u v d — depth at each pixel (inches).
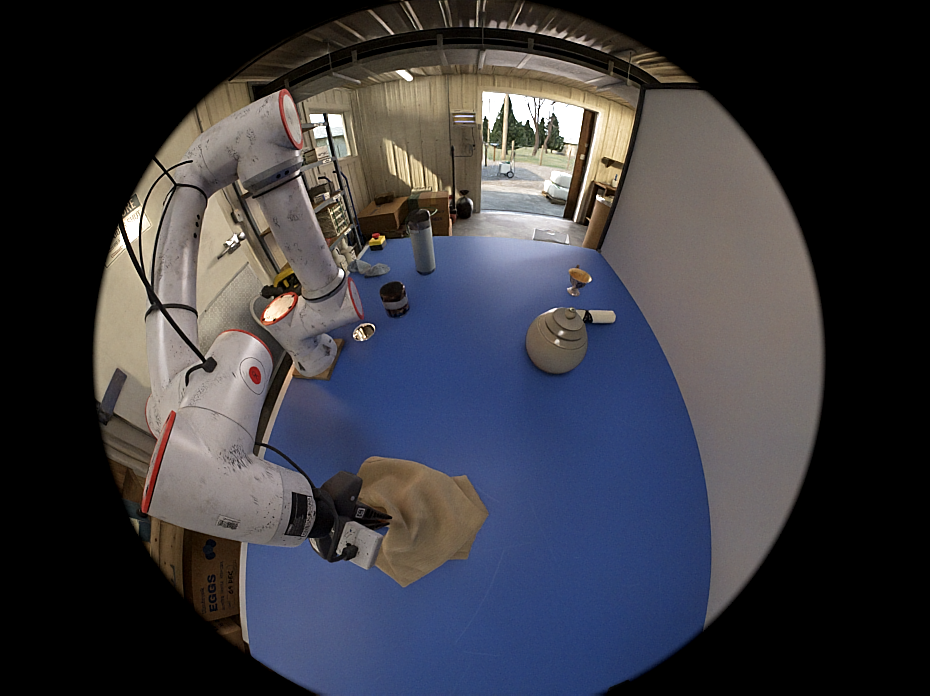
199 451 2.82
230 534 2.77
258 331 50.55
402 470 16.66
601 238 37.28
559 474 16.64
